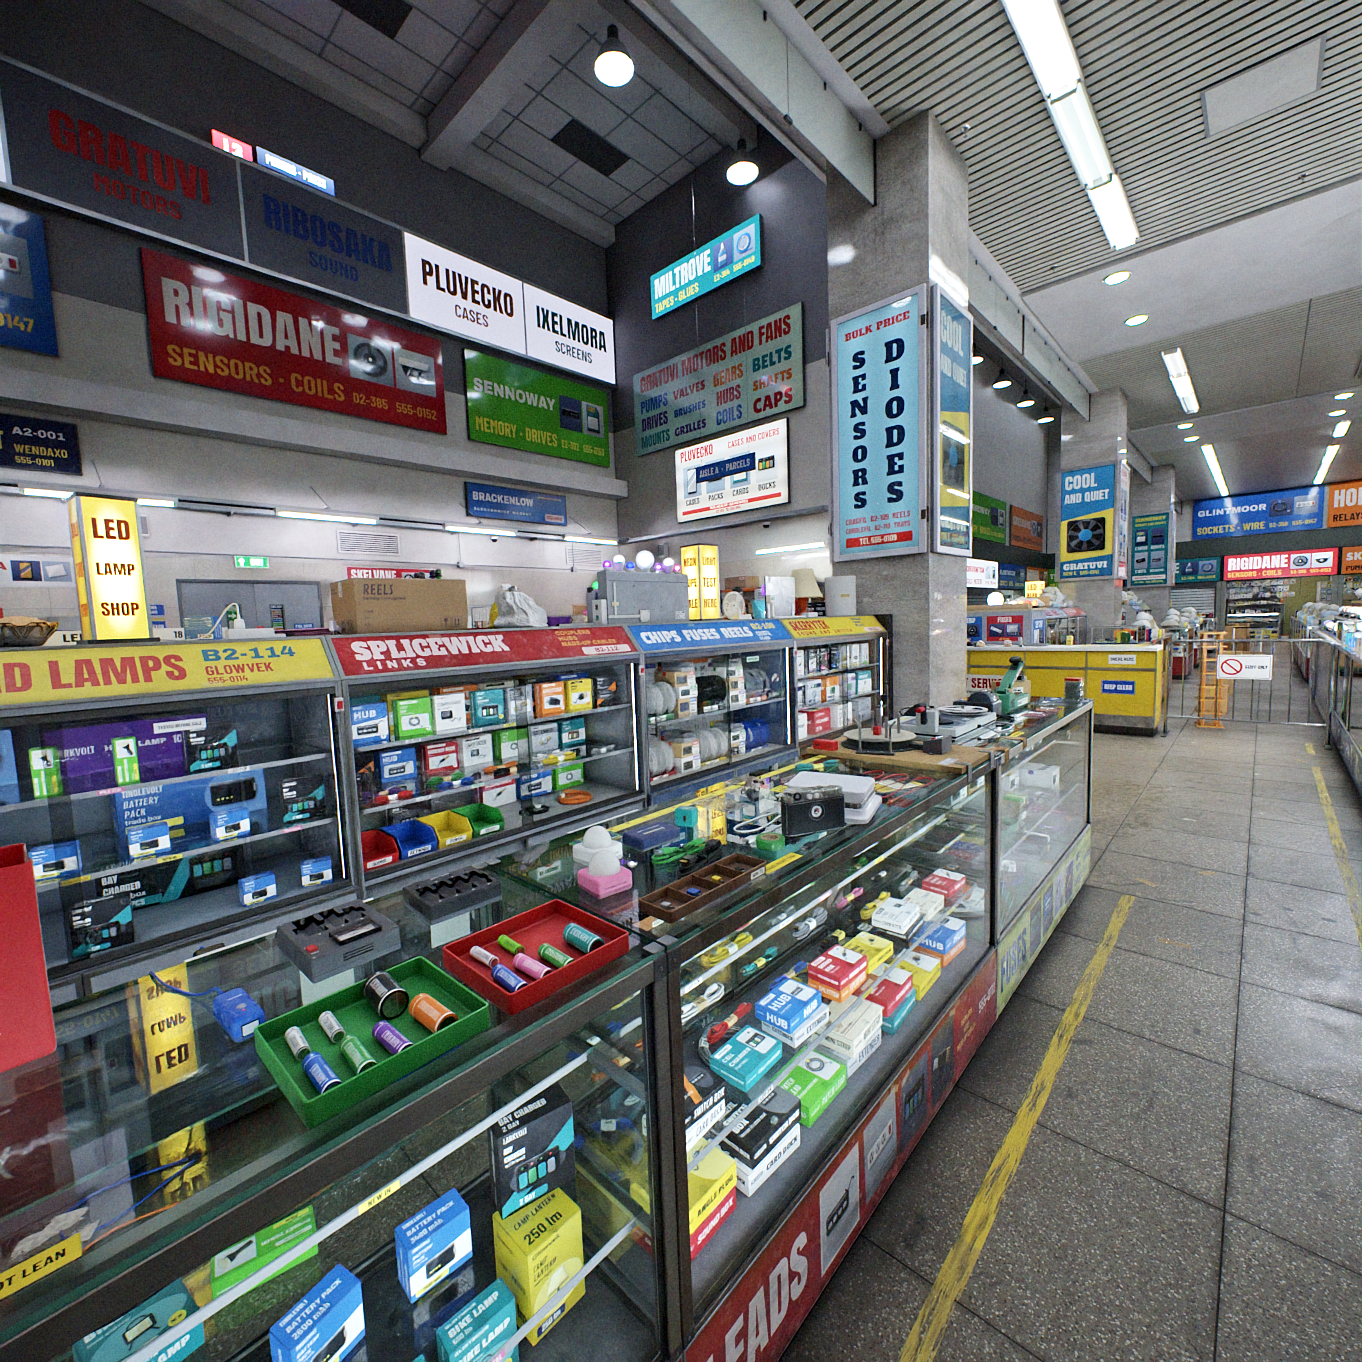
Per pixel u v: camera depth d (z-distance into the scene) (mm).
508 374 10616
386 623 2244
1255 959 2432
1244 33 3829
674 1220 900
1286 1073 1842
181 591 7571
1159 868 3300
